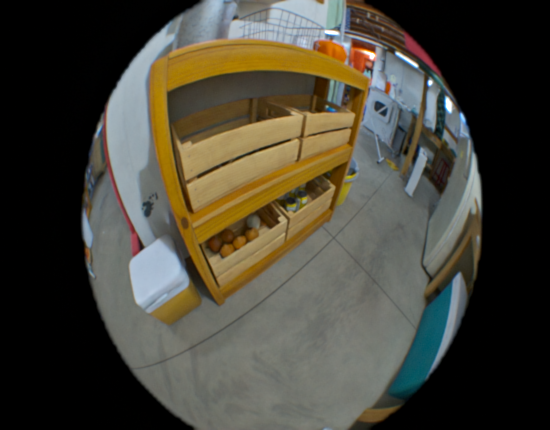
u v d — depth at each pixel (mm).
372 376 515
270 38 474
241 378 527
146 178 479
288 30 477
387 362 553
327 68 390
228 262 648
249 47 228
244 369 562
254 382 524
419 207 1528
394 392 329
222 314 725
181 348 543
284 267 940
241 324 711
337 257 1013
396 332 675
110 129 207
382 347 629
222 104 537
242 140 399
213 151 357
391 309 783
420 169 1359
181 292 563
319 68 374
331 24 583
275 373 569
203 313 704
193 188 368
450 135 1545
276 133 463
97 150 869
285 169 581
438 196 1948
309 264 967
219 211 446
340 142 745
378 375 509
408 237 1185
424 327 562
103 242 693
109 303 425
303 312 786
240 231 916
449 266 577
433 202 1729
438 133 974
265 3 290
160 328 565
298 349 659
